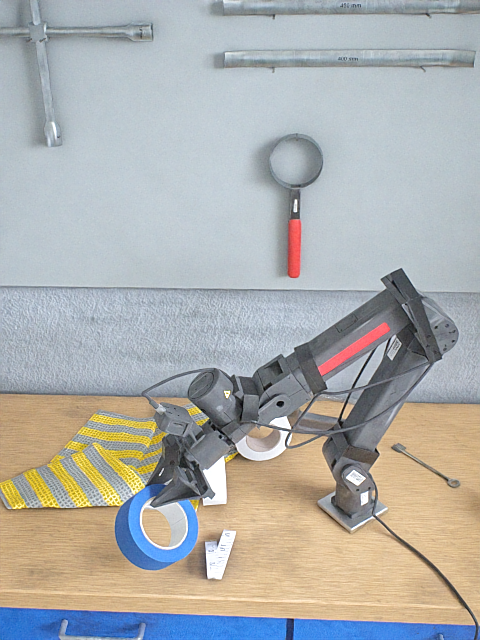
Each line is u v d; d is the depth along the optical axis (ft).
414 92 4.091
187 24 3.989
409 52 3.973
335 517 4.135
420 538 4.023
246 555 3.936
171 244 4.613
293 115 4.189
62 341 5.084
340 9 3.888
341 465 3.914
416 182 4.335
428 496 4.305
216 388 3.558
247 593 3.719
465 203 4.379
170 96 4.177
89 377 5.214
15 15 4.016
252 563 3.887
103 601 3.754
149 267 4.698
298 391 3.638
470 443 4.717
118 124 4.270
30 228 4.615
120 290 4.866
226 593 3.721
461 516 4.162
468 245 4.505
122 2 3.954
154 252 4.646
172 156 4.343
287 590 3.732
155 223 4.552
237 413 3.644
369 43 3.982
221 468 4.085
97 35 3.973
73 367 5.181
